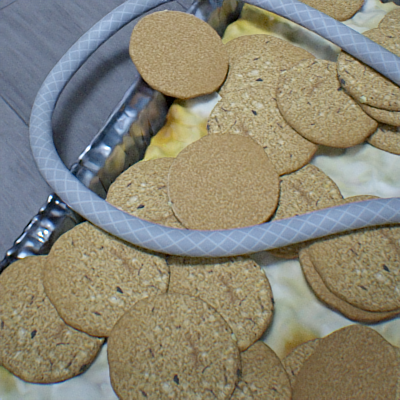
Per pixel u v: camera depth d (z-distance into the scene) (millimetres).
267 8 700
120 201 621
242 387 525
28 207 694
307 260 584
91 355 550
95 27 731
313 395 516
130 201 620
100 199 587
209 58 692
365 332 509
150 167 639
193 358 531
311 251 582
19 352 545
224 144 631
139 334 542
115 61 786
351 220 577
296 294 586
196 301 551
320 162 649
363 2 748
